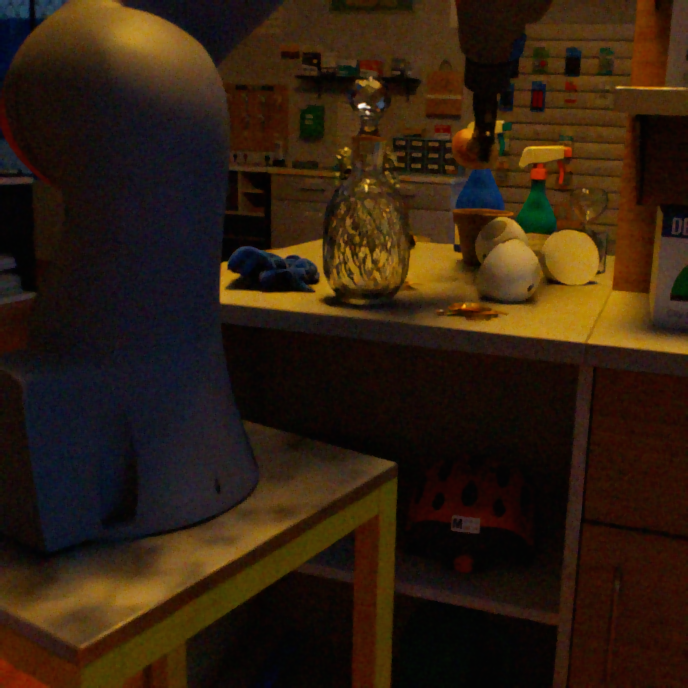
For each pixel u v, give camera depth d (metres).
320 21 5.263
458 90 5.037
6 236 5.168
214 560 0.648
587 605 1.025
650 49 1.198
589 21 4.784
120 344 0.673
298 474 0.821
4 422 0.640
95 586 0.604
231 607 0.660
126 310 0.666
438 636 1.245
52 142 0.632
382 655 0.891
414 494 1.199
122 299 0.662
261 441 0.905
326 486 0.795
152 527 0.681
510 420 1.386
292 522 0.718
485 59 1.209
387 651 0.900
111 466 0.684
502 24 1.166
